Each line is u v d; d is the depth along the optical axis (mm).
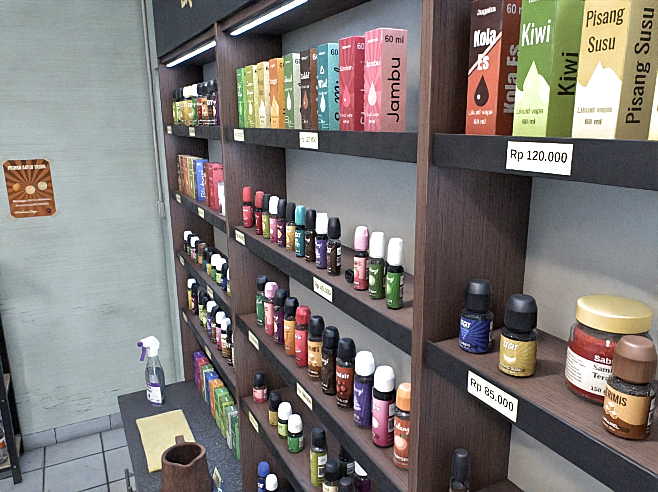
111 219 2951
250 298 1265
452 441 621
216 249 1906
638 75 369
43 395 2985
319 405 858
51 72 2671
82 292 2963
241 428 1330
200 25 1206
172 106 1774
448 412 607
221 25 1097
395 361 899
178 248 1886
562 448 418
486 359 532
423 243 540
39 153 2723
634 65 366
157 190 3031
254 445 1359
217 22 1096
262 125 1010
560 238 565
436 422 602
